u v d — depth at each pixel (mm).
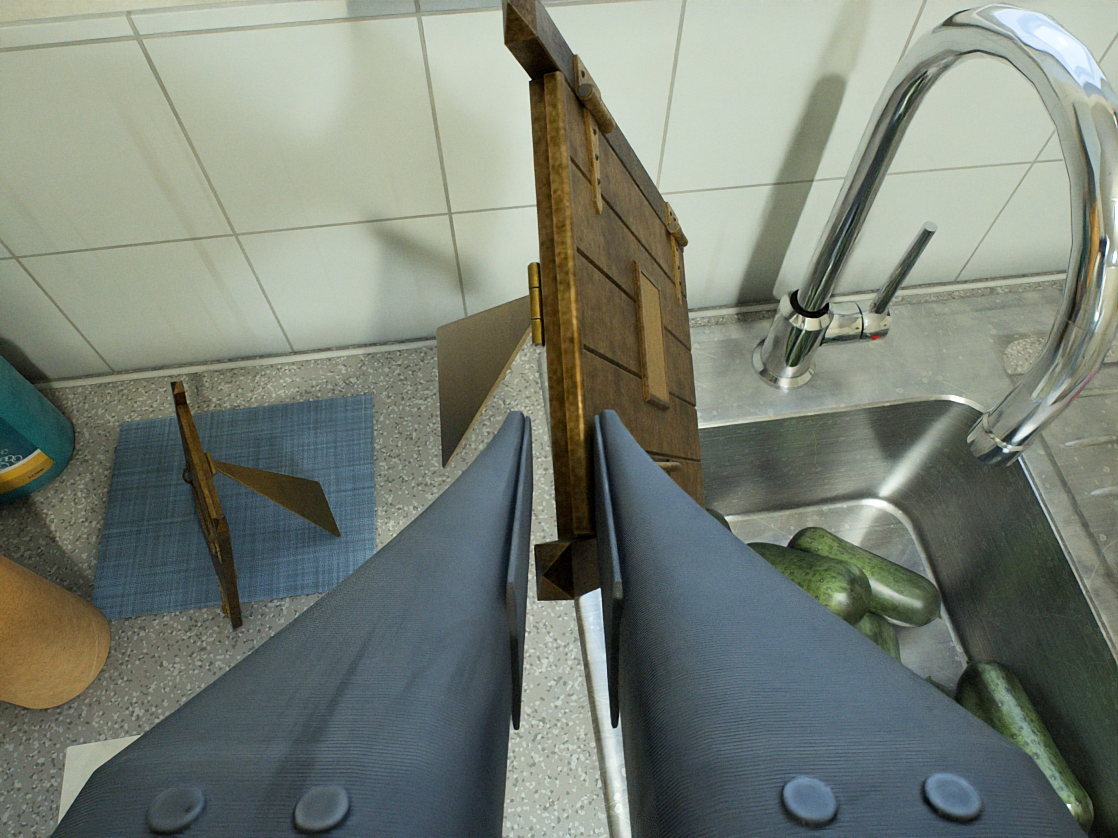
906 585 680
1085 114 287
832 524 764
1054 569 583
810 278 550
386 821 60
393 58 438
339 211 530
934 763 64
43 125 440
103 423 614
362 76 445
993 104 532
